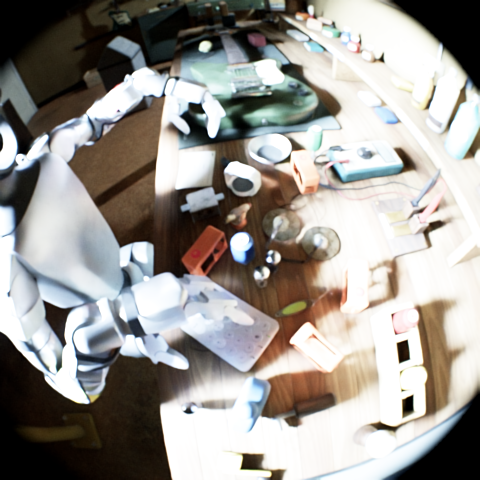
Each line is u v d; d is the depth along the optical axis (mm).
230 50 772
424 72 350
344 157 489
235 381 354
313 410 299
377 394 309
